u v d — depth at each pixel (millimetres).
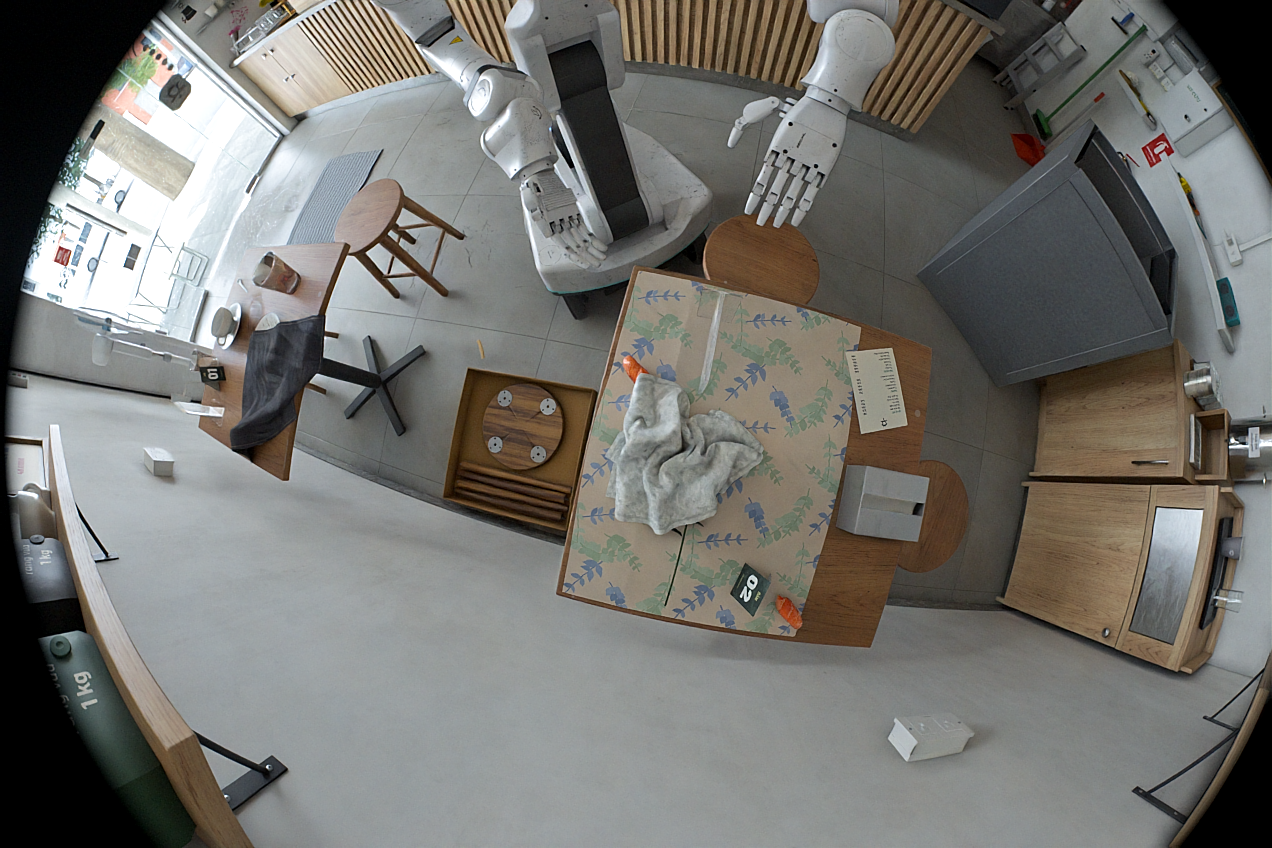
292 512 667
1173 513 496
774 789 319
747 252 915
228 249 1430
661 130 1422
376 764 214
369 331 1369
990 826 188
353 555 624
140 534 228
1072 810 144
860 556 641
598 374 1351
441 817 191
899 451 653
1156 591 489
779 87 1376
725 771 350
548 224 504
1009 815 192
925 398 659
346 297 1382
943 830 209
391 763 225
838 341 665
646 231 1074
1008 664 656
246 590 333
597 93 640
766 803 295
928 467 879
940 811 242
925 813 245
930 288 1341
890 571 639
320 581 475
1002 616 1104
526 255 1383
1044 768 251
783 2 872
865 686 594
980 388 1346
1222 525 295
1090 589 779
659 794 298
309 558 524
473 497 1297
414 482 1329
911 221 1395
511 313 1368
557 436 1310
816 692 567
